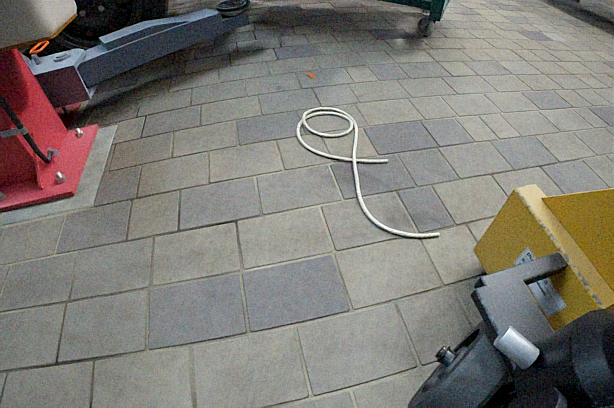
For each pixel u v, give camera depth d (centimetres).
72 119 94.2
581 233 36.3
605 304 31.7
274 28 137.7
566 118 94.1
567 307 36.7
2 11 46.2
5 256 60.6
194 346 50.4
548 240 38.8
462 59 118.7
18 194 70.6
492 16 162.6
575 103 101.1
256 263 60.4
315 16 149.0
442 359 39.5
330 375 47.5
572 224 37.5
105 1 96.4
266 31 135.4
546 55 129.1
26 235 64.3
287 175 75.2
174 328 52.1
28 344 48.6
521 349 24.6
